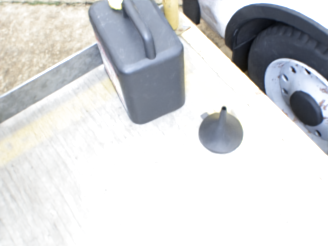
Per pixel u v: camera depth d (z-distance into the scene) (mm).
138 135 1144
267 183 1054
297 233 990
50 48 2116
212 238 998
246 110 1159
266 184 1053
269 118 1138
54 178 1100
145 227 1021
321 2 1071
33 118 1194
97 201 1061
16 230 1039
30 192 1086
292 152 1090
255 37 1665
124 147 1130
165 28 969
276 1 1223
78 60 1170
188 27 1304
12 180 1105
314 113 1427
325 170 1056
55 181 1096
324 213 1008
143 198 1057
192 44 1279
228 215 1022
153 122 1161
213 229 1008
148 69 938
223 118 1033
